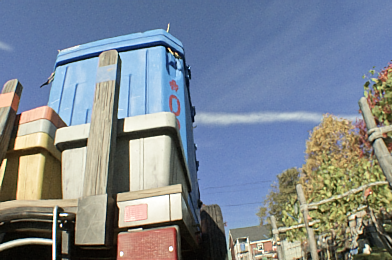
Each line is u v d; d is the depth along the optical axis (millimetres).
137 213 534
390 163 2078
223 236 1144
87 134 649
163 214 529
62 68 1727
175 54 1848
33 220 544
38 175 652
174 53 1845
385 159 2108
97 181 532
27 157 673
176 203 536
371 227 7989
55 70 1809
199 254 1288
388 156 2105
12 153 683
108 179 541
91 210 498
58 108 1581
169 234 496
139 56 1691
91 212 496
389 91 2573
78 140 665
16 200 573
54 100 1611
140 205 541
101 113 608
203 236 1149
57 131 666
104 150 562
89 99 1579
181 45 1861
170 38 1790
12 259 793
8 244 469
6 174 661
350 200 4387
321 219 4469
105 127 589
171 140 672
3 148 624
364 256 4927
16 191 638
